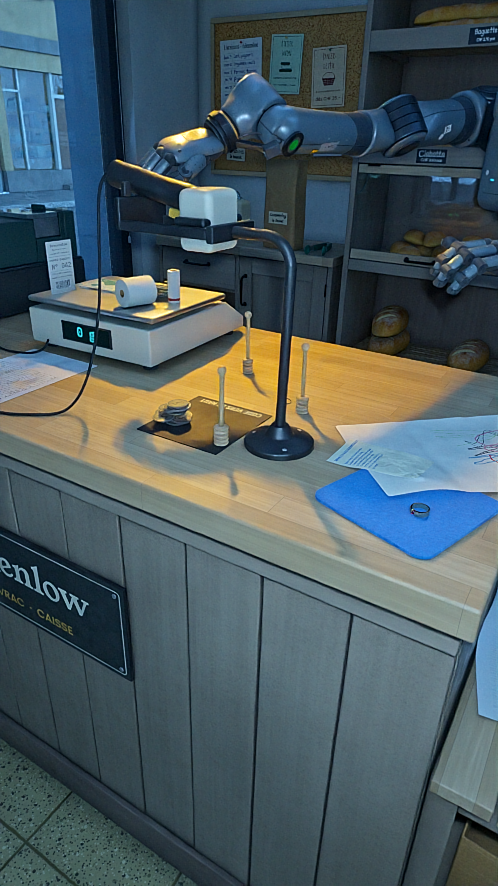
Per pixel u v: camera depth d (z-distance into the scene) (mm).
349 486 701
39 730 1299
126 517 809
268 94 920
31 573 1031
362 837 832
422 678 664
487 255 802
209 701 905
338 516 652
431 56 2144
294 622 741
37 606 1066
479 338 2436
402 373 1070
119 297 1045
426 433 841
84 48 2244
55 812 1258
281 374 752
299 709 800
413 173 2008
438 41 1827
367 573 573
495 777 722
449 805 746
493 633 935
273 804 921
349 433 836
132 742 1090
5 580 1094
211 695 896
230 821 1009
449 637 599
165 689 962
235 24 2492
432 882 820
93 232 2525
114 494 738
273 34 2423
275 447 770
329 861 897
